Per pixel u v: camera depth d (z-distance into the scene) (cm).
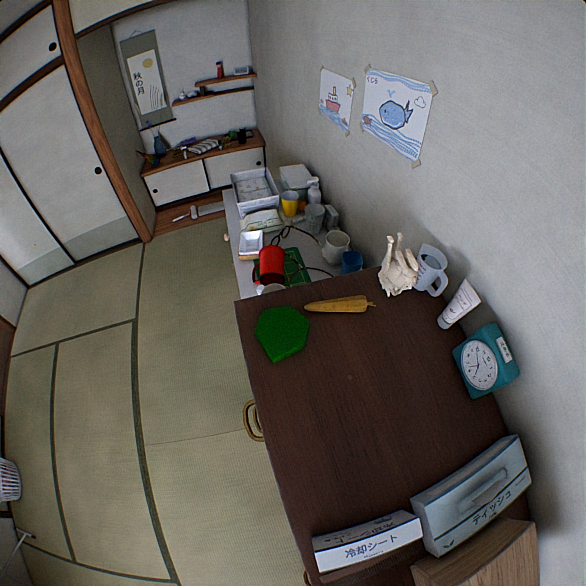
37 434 111.5
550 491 20.1
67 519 81.8
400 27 29.3
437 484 30.5
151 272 191.6
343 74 58.2
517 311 31.7
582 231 16.7
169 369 148.8
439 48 25.2
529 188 23.5
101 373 144.5
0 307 139.3
